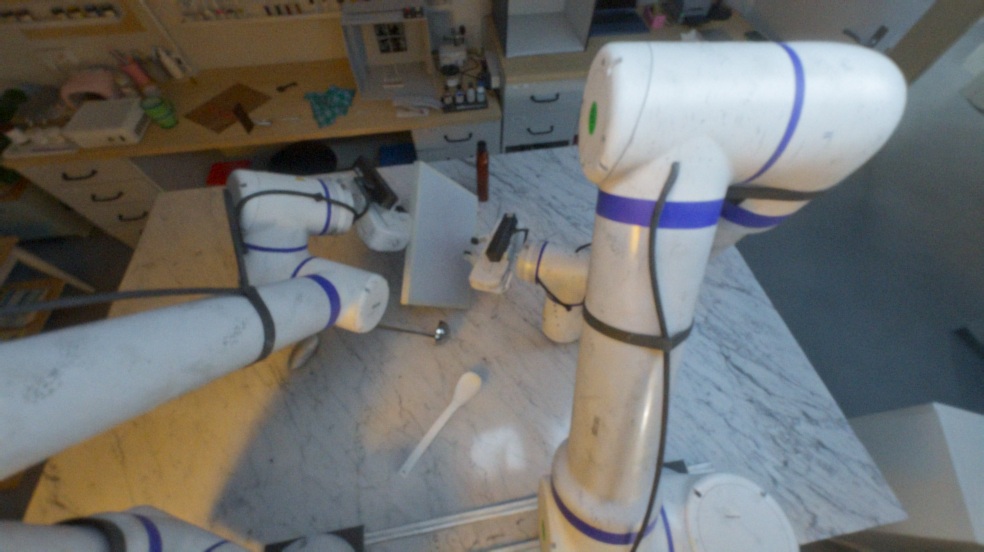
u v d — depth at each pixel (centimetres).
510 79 161.3
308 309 46.3
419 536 75.6
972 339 192.6
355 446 84.4
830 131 28.6
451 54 187.1
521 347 97.3
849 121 28.3
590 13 161.1
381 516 77.4
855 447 85.0
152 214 120.5
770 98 27.7
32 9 159.0
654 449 44.1
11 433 21.4
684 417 88.2
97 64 182.6
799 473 82.1
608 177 32.4
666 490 55.9
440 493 79.6
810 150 29.6
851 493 80.2
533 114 180.7
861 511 78.4
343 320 54.8
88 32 170.1
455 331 99.5
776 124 28.3
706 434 86.3
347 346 97.1
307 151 192.9
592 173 33.7
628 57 28.0
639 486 45.9
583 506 47.2
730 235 45.1
